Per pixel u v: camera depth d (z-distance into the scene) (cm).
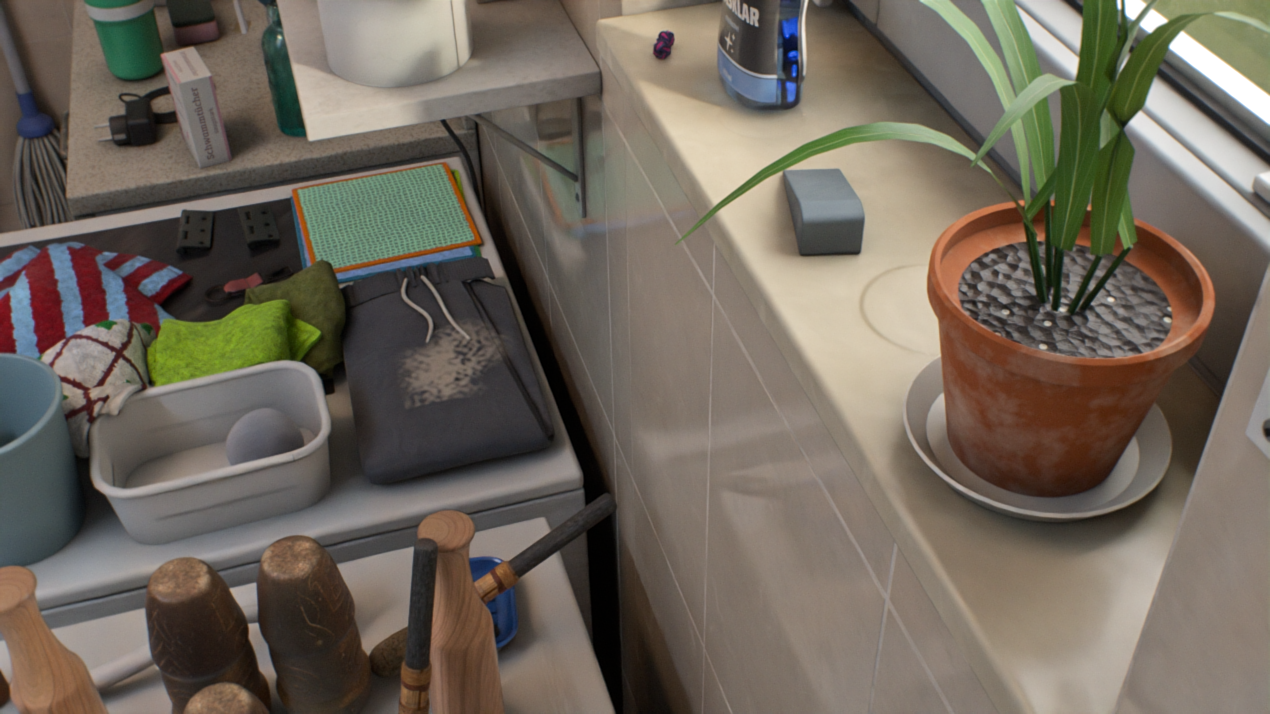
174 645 94.4
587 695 106.4
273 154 167.4
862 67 84.8
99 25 176.7
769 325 67.5
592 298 121.1
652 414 106.7
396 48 96.9
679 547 106.8
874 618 67.0
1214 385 61.4
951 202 73.1
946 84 76.6
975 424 54.3
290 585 94.5
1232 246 55.5
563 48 103.1
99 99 178.8
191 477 115.5
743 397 81.4
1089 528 54.8
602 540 142.1
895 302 66.4
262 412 122.2
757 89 79.1
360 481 125.6
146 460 127.6
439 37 98.0
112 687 107.7
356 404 129.8
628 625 137.0
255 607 108.7
